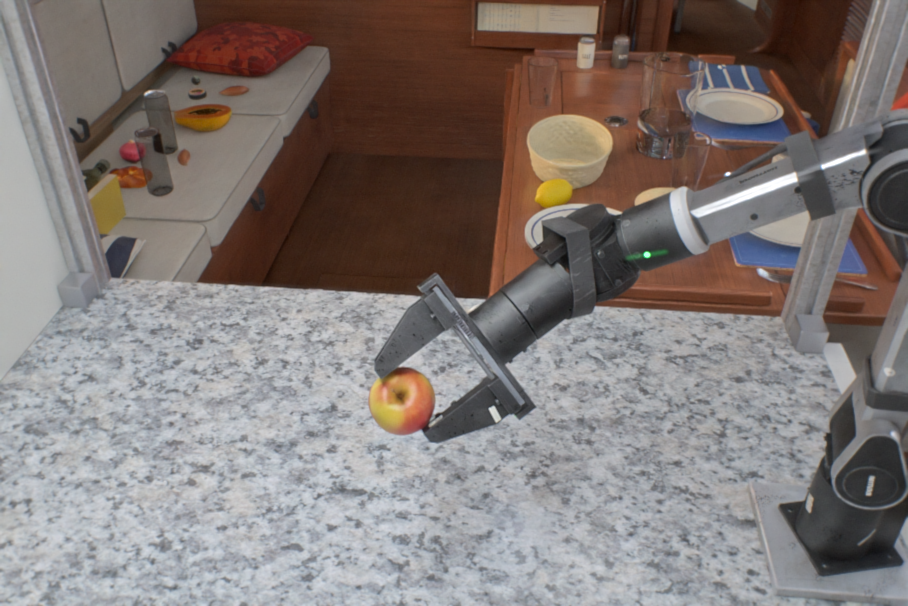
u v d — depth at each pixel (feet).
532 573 2.692
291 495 2.960
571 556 2.747
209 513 2.892
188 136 8.037
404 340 2.360
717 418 3.289
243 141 7.963
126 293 3.995
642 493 2.970
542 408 3.335
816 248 3.473
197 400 3.370
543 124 5.681
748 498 2.952
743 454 3.129
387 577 2.678
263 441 3.180
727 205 2.159
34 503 2.927
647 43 9.954
